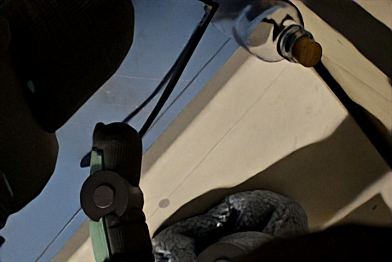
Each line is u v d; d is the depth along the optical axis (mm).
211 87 430
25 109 62
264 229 460
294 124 473
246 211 464
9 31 59
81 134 323
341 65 396
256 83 426
